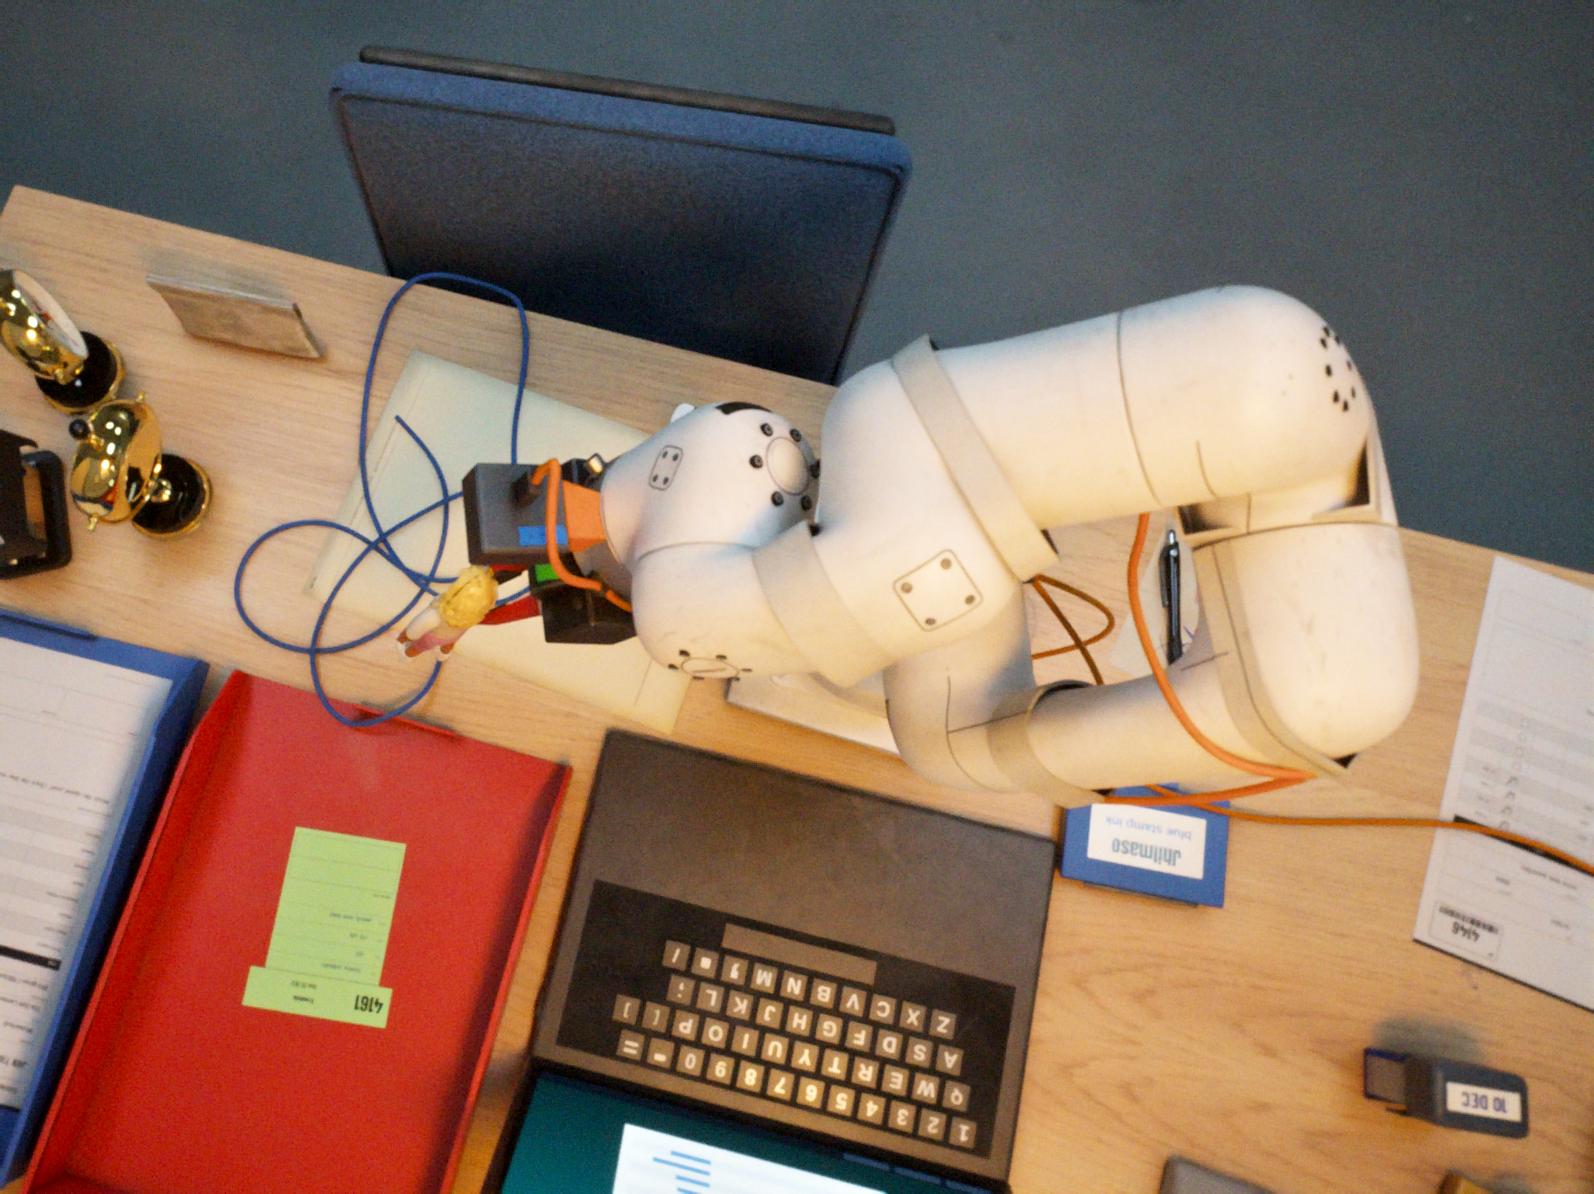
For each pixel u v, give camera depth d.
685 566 0.557
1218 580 0.540
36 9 1.985
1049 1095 0.892
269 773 0.945
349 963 0.908
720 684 0.968
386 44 1.971
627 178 0.962
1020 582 0.703
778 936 0.903
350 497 1.006
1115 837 0.922
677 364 1.039
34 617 0.979
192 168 1.911
